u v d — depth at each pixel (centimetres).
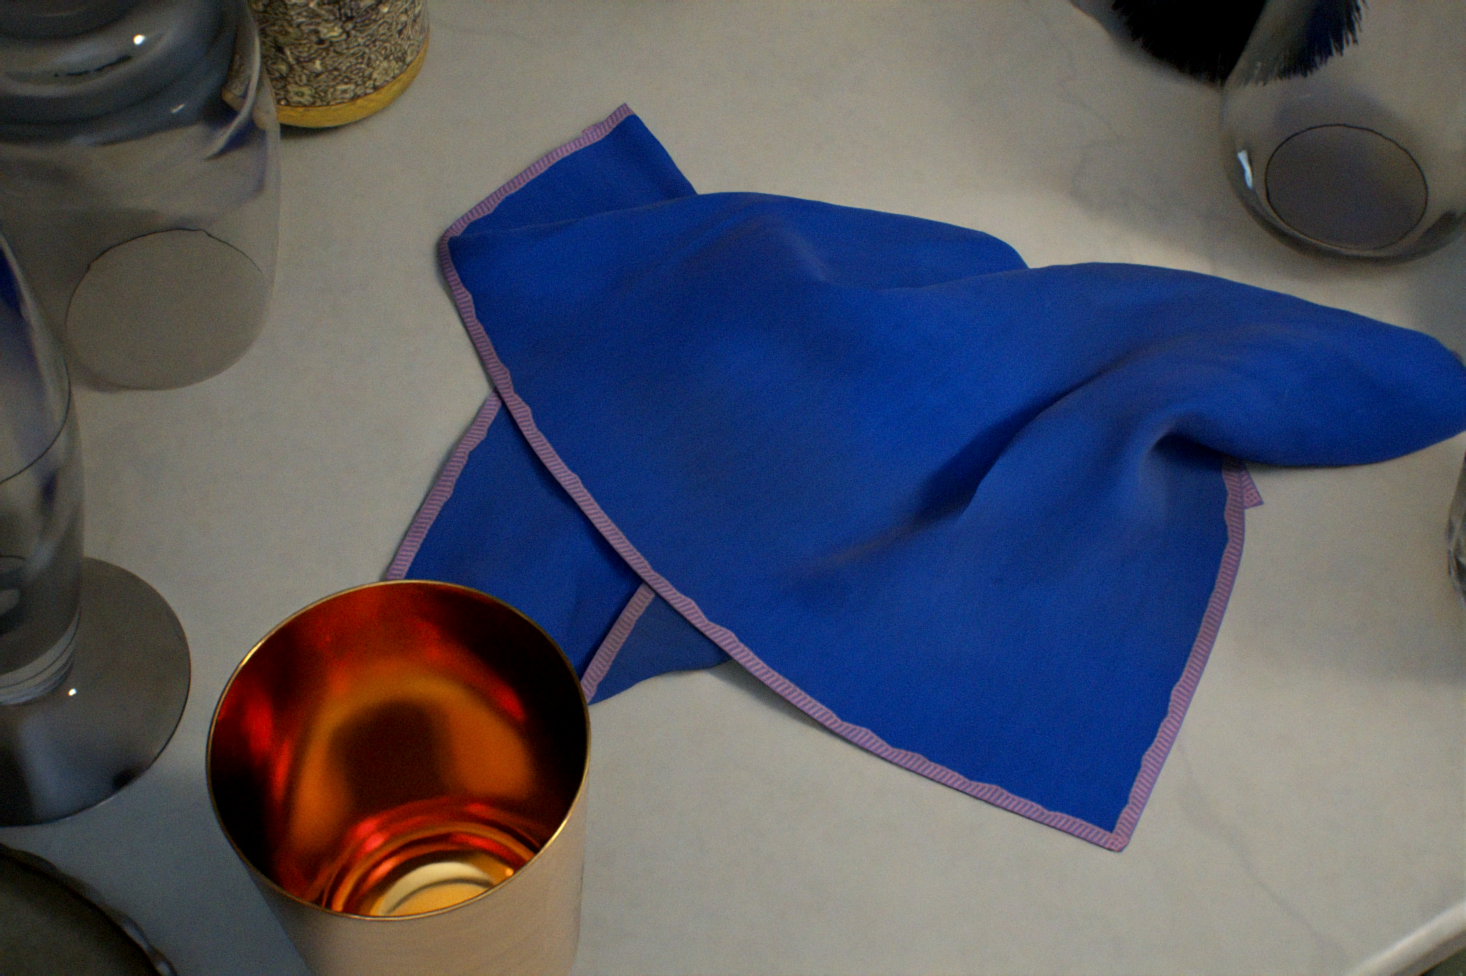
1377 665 61.5
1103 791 59.4
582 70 73.2
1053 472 62.2
